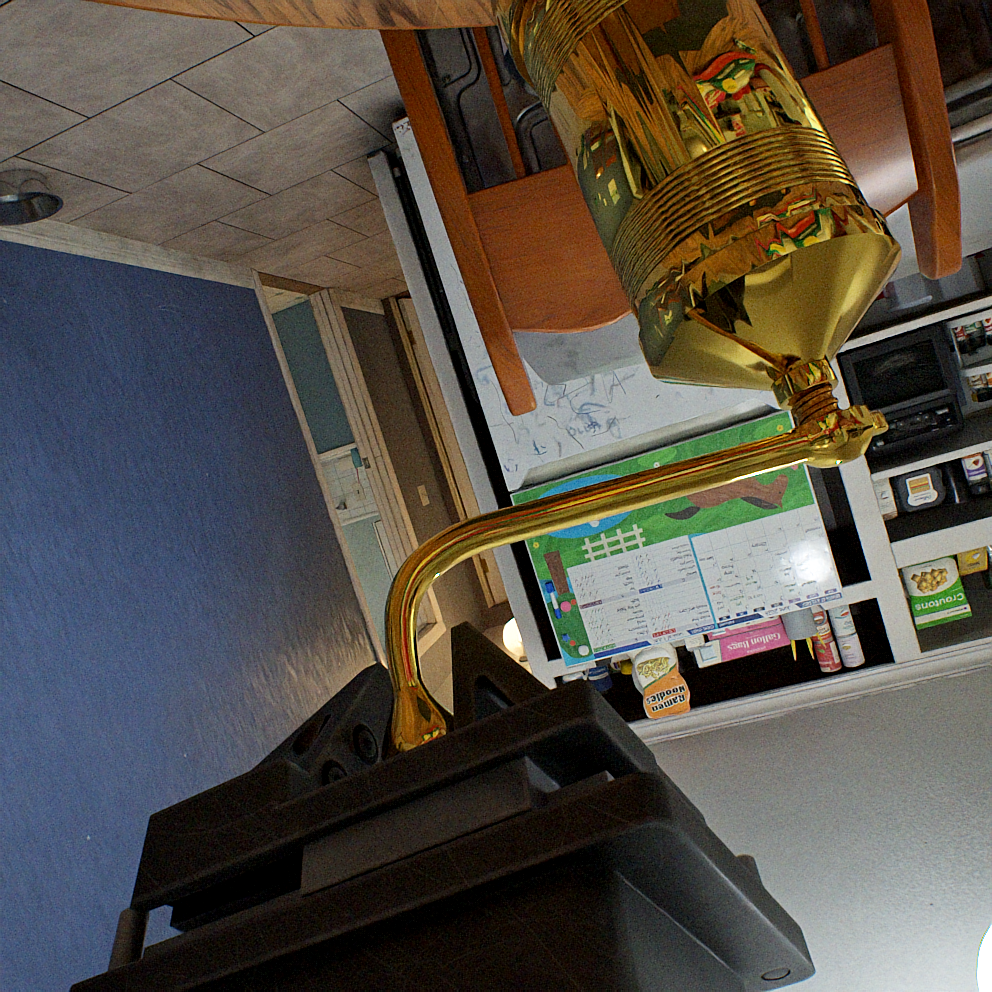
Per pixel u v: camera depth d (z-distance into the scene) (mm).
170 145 2312
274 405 3574
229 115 2252
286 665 3090
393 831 127
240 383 3358
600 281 760
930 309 3054
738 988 138
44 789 1963
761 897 131
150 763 2308
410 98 694
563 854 108
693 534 2488
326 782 153
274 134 2456
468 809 122
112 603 2346
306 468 3687
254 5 457
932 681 2607
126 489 2537
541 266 751
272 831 136
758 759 2482
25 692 1991
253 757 2748
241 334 3479
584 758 125
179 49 1871
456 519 5348
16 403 2221
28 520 2148
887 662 2721
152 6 429
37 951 1825
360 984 115
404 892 116
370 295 5039
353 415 4562
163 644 2496
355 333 4712
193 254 3271
